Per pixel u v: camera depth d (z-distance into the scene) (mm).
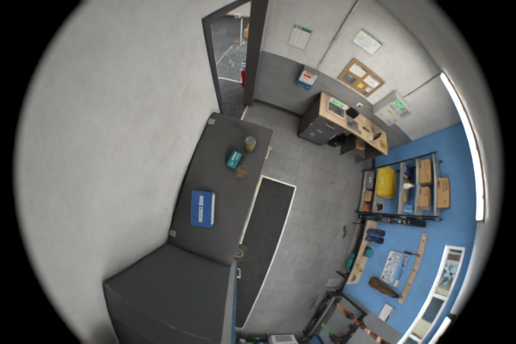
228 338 317
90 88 111
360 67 1107
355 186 2635
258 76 1949
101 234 216
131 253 365
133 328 143
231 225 791
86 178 165
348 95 1655
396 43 549
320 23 817
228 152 861
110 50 107
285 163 2509
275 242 2255
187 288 405
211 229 772
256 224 2272
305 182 2498
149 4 100
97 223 204
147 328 161
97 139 181
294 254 2254
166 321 196
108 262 226
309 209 2425
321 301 2105
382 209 1981
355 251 2256
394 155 2119
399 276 1078
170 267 490
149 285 307
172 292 340
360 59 1016
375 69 1018
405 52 559
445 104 587
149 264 424
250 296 2004
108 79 147
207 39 412
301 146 2606
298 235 2322
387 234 1775
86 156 157
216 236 768
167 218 693
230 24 3204
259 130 910
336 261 2311
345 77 1369
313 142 2645
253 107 2624
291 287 2123
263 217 2305
